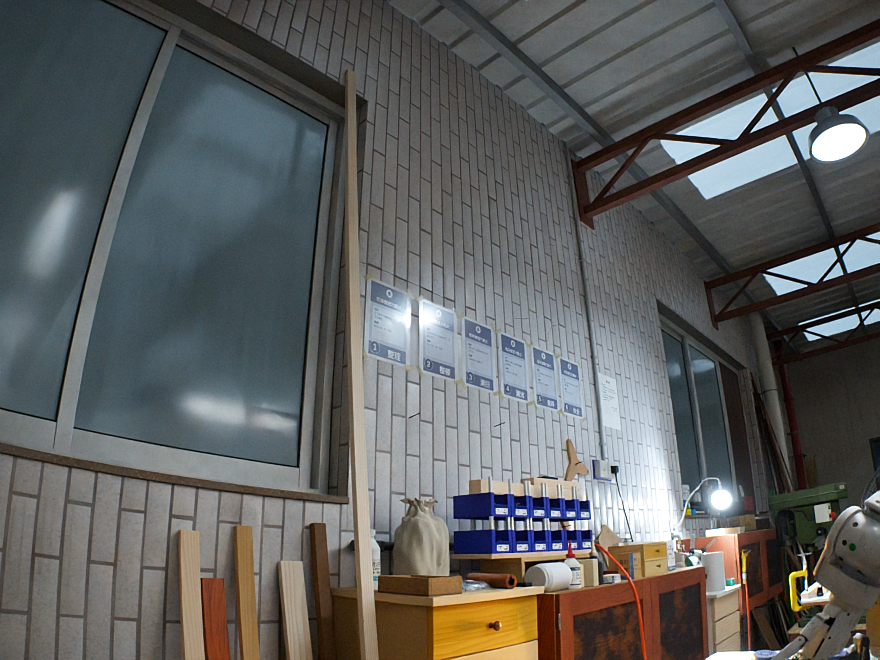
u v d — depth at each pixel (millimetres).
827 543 649
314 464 1772
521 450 2350
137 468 1341
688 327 4560
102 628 1070
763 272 4811
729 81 2970
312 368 1887
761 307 4747
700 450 4280
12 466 1040
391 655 1312
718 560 2591
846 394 6928
